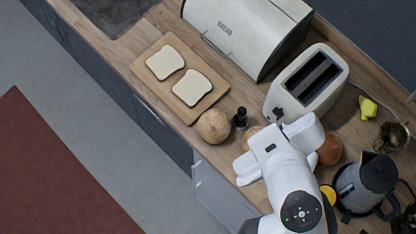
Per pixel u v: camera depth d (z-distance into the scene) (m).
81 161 2.457
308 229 0.750
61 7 1.728
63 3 1.734
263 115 1.571
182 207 2.379
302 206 0.740
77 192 2.392
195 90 1.571
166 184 2.421
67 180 2.414
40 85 2.611
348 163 1.500
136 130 2.522
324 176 1.508
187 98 1.561
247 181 0.929
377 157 1.303
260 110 1.586
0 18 2.774
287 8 1.515
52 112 2.553
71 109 2.561
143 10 1.719
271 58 1.513
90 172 2.437
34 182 2.406
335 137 1.478
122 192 2.402
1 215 2.338
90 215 2.351
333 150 1.454
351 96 1.609
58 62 2.663
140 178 2.430
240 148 1.539
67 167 2.439
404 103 1.584
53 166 2.439
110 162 2.458
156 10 1.722
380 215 1.391
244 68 1.614
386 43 0.980
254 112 1.583
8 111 2.546
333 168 1.517
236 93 1.607
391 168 1.288
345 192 1.391
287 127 0.979
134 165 2.454
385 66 1.038
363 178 1.280
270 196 0.791
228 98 1.600
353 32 1.045
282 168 0.805
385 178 1.276
